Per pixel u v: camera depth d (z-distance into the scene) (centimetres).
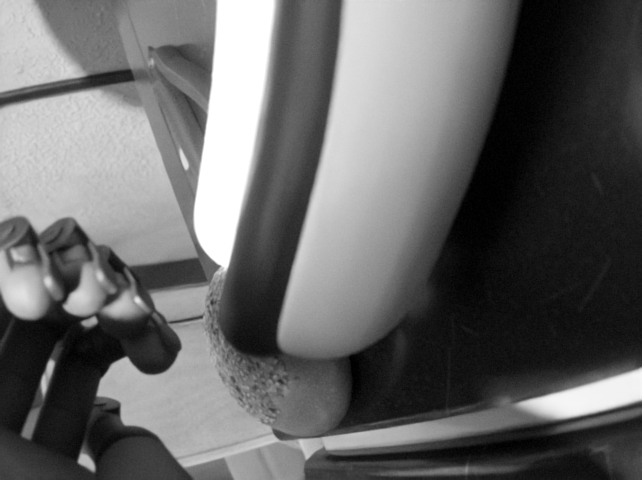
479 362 11.2
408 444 17.3
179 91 23.1
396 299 8.5
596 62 7.0
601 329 8.2
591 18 6.8
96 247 11.6
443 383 12.5
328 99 8.0
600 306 8.1
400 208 7.3
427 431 16.2
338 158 7.0
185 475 10.0
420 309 12.6
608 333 8.0
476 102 6.8
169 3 22.5
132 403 64.1
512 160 9.1
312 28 7.4
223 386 70.3
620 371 8.0
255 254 9.7
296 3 7.4
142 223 103.8
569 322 8.8
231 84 9.8
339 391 15.1
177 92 22.9
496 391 10.9
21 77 50.0
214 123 10.2
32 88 51.8
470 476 13.1
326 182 7.3
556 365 9.2
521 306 9.7
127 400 64.1
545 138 8.3
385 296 8.3
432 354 12.6
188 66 20.1
